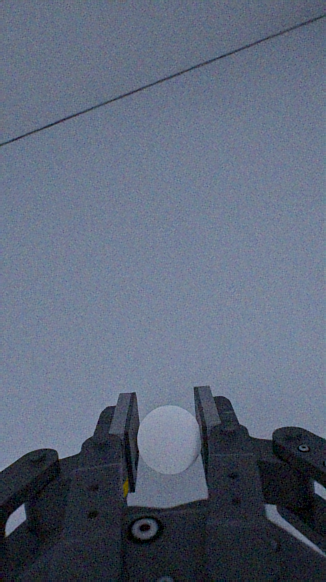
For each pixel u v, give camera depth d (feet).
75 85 1.341
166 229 1.109
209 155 1.287
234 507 0.272
